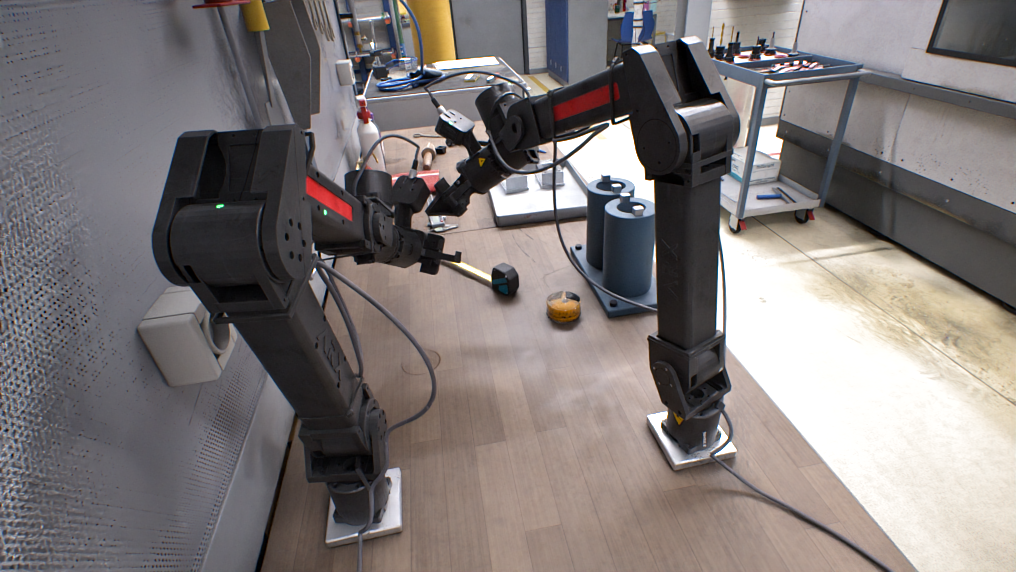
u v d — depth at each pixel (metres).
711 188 0.504
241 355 0.608
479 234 1.205
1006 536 1.411
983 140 2.164
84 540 0.333
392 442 0.691
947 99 2.217
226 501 0.513
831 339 2.147
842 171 2.981
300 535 0.585
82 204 0.378
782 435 0.659
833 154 2.741
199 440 0.488
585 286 0.986
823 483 0.597
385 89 2.084
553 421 0.704
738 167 3.257
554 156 0.647
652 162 0.491
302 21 0.890
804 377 1.972
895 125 2.563
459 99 2.066
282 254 0.347
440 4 2.751
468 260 1.102
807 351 2.095
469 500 0.609
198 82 0.617
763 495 0.584
